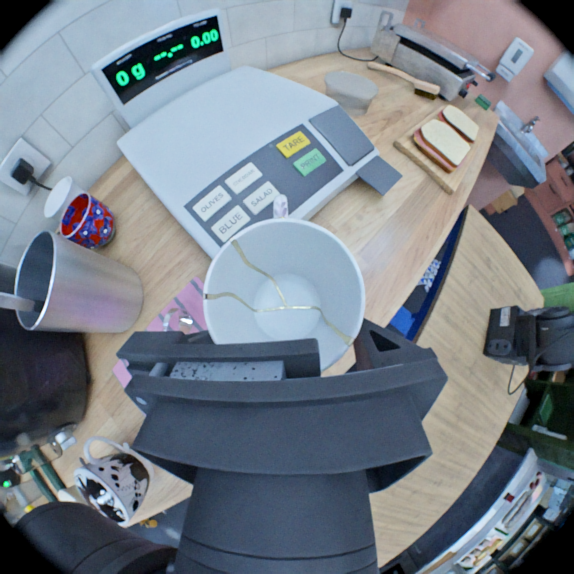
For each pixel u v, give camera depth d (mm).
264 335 180
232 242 112
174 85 227
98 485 108
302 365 65
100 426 215
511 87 346
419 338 286
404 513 211
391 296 263
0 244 164
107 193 299
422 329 292
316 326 182
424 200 296
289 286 200
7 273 129
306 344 66
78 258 148
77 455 193
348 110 341
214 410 51
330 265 136
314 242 126
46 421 125
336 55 418
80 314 151
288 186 237
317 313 193
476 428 245
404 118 345
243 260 137
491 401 255
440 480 225
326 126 240
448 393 265
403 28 254
